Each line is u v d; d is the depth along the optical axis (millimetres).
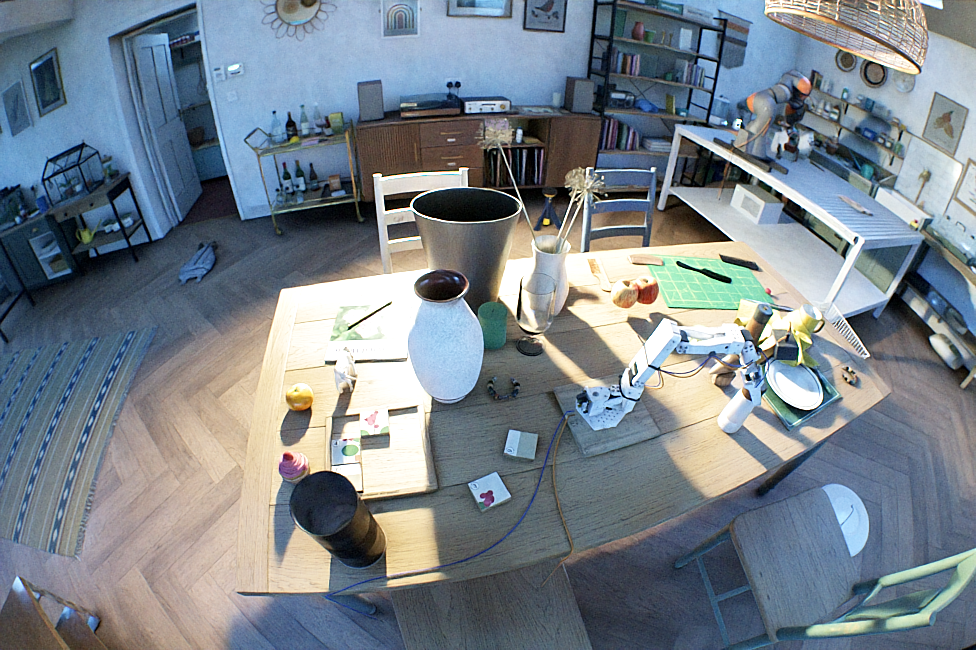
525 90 3055
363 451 739
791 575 718
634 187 3562
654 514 648
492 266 968
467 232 879
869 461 1375
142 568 943
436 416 822
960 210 1748
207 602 930
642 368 704
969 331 1737
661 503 665
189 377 1742
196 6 1999
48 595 507
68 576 761
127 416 1485
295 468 652
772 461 713
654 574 1145
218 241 2847
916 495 1148
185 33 2886
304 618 975
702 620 981
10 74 1234
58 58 1479
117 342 1876
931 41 1444
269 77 2445
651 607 1048
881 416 1581
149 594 872
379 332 1004
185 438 1460
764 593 697
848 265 1624
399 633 984
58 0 1068
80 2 1289
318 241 2810
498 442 777
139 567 941
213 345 1937
